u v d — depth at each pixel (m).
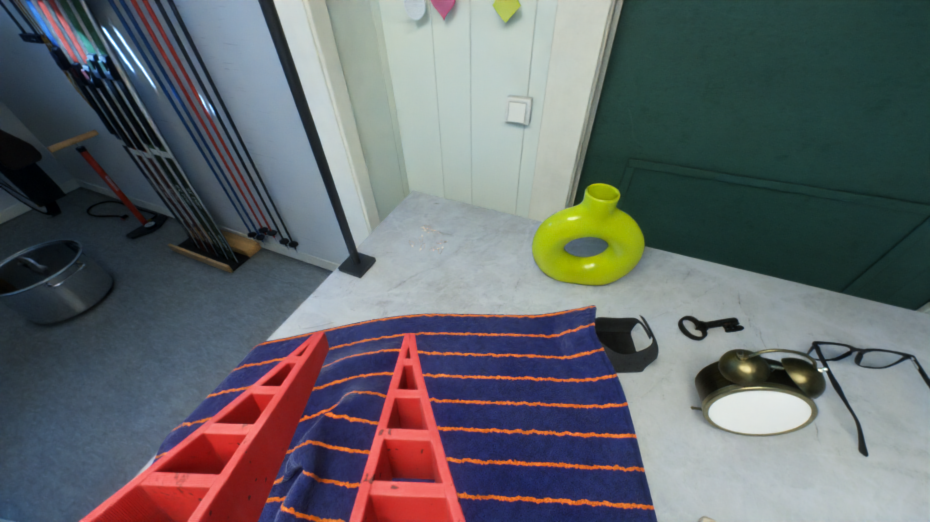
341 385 0.559
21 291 1.494
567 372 0.560
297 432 0.508
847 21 0.604
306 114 0.520
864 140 0.697
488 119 0.927
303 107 0.512
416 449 0.099
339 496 0.449
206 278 1.848
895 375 0.540
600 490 0.443
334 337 0.626
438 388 0.549
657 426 0.500
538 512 0.429
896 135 0.673
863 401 0.514
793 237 0.871
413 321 0.645
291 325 0.654
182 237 2.111
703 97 0.758
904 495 0.430
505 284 0.708
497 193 1.076
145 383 1.422
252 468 0.097
